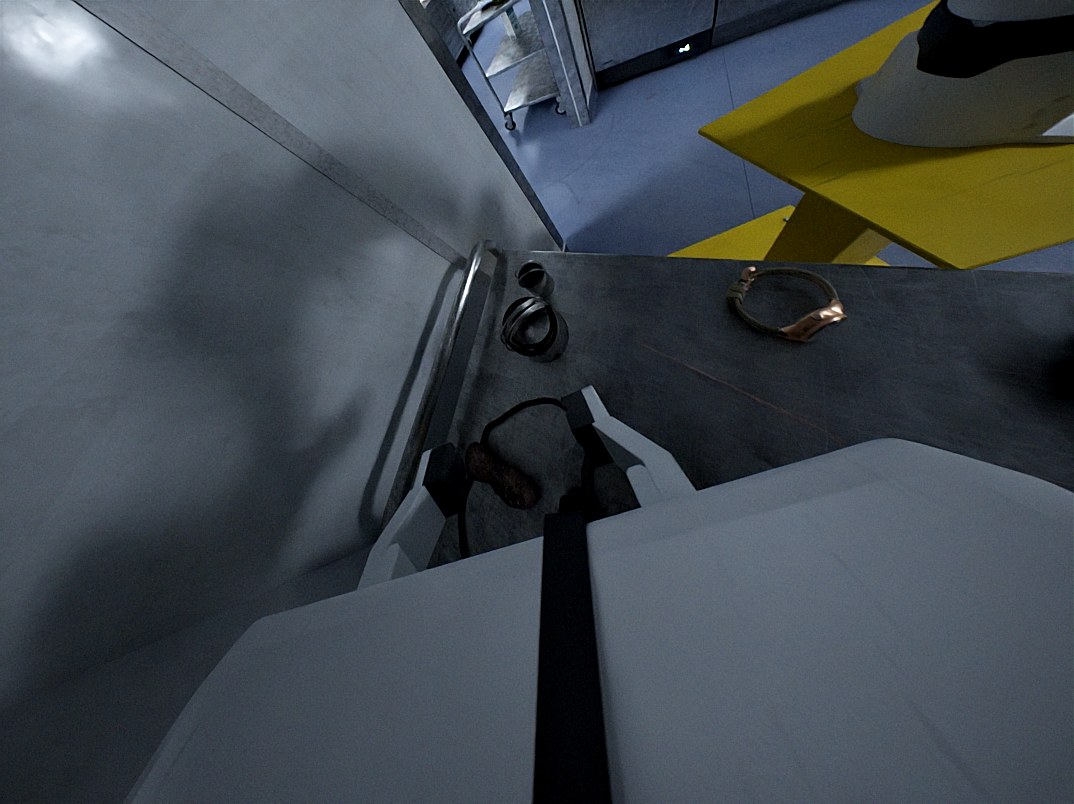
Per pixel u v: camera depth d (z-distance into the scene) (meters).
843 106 0.372
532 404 0.349
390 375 0.446
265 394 0.307
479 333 0.458
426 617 0.059
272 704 0.060
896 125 0.316
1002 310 0.201
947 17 0.253
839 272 0.258
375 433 0.422
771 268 0.269
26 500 0.192
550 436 0.324
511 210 0.808
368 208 0.416
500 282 0.489
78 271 0.210
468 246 0.628
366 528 0.407
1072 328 0.184
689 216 1.088
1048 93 0.241
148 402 0.237
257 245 0.302
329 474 0.363
